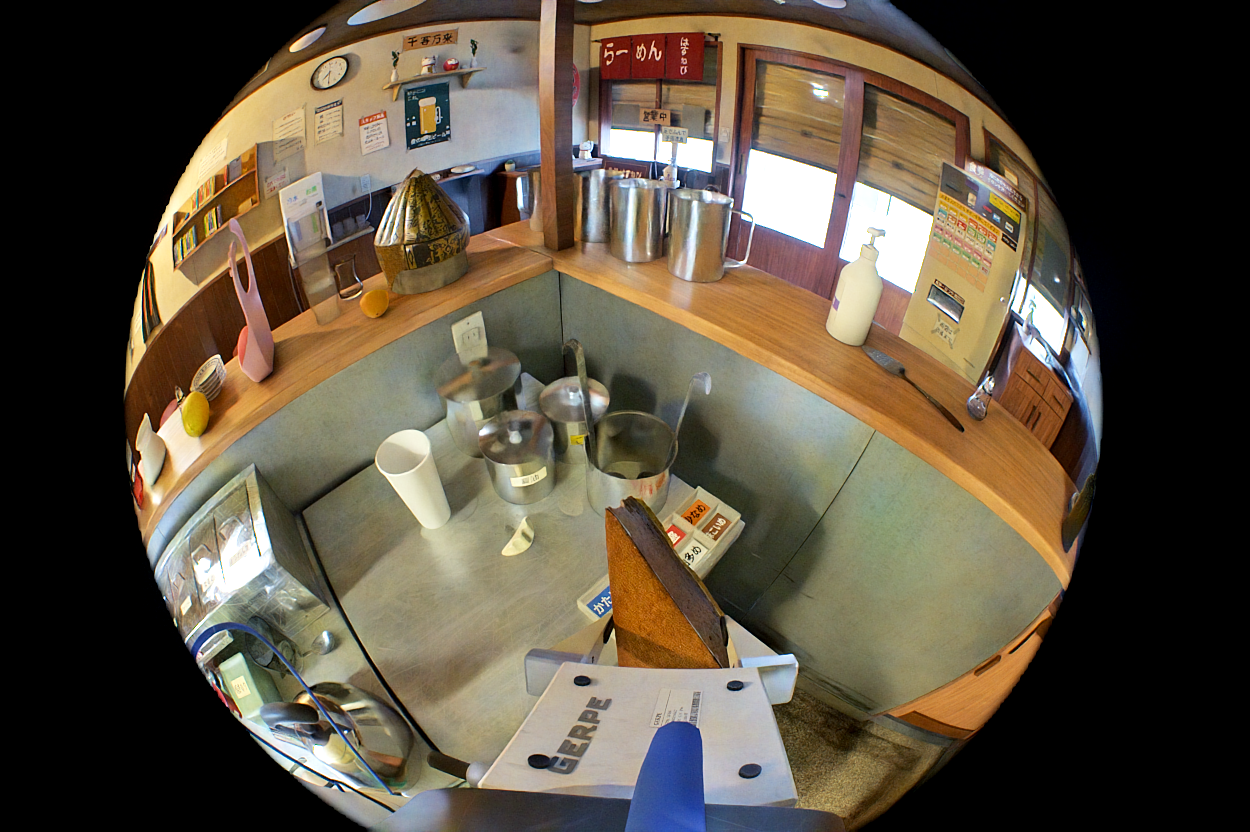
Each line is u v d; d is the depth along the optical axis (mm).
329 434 620
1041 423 1256
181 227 859
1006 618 363
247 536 387
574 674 130
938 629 529
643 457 725
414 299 690
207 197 990
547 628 510
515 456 602
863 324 570
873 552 612
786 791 52
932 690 568
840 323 592
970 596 449
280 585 380
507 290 795
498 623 510
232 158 1056
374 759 248
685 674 129
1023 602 321
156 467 296
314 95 1321
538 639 496
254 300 490
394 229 618
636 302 716
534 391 883
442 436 777
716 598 1093
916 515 514
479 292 724
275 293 1952
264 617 359
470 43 1904
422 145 2247
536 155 3015
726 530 635
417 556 578
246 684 241
